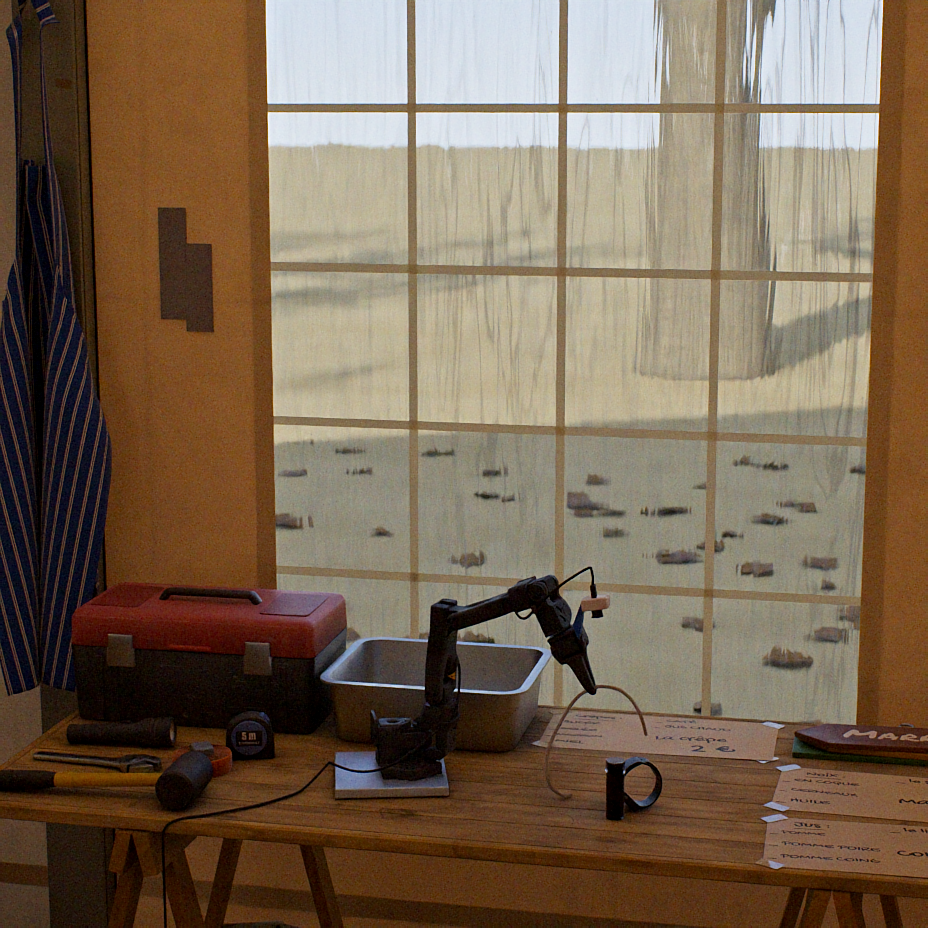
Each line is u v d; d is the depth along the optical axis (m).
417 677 3.208
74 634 3.095
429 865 3.448
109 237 3.371
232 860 3.294
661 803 2.753
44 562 3.326
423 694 2.961
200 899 3.561
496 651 3.175
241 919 3.551
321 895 3.254
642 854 2.570
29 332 3.376
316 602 3.128
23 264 3.349
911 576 3.169
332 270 3.290
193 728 3.081
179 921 2.769
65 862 3.550
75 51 3.282
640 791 2.801
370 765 2.863
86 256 3.353
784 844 2.600
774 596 3.222
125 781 2.770
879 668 3.204
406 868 3.459
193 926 2.777
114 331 3.400
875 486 3.152
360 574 3.377
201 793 2.794
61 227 3.292
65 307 3.271
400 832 2.647
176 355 3.384
